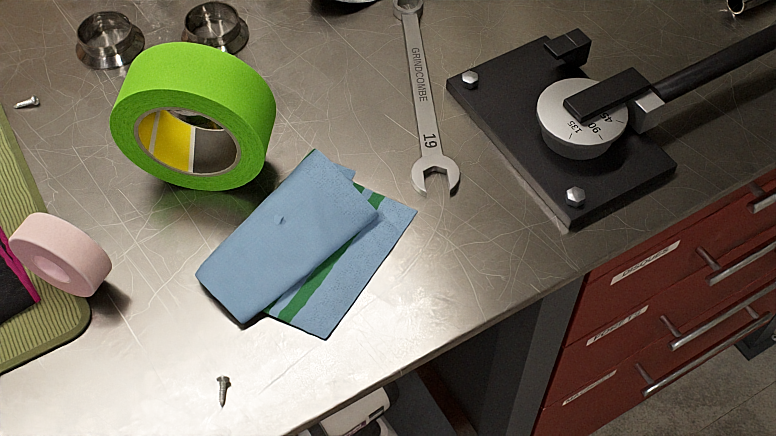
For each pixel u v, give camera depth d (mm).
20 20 806
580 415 1222
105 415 574
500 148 702
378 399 1074
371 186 685
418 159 691
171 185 688
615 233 655
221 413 574
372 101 739
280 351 600
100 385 587
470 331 608
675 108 730
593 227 659
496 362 983
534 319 824
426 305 620
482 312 616
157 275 638
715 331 1293
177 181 678
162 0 821
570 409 1162
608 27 790
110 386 586
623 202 672
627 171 675
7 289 617
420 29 792
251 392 582
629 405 1357
